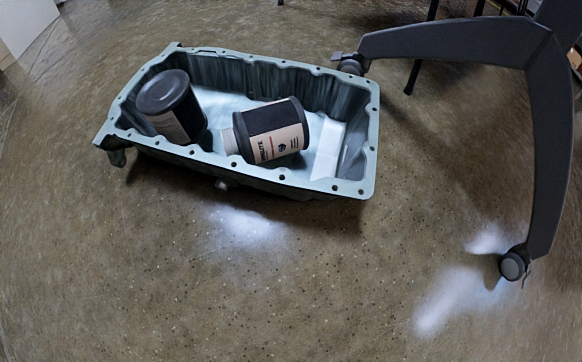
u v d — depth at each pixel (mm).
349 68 435
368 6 720
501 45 166
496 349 215
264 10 650
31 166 360
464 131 438
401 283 294
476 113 473
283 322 270
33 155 376
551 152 154
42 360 157
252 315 273
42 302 222
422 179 375
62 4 1452
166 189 353
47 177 349
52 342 189
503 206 351
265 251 315
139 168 369
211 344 249
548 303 230
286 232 329
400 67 527
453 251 313
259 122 298
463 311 263
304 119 308
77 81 507
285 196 355
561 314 201
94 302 251
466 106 481
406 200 356
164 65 358
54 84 518
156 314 261
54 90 500
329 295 288
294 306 281
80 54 596
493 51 181
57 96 482
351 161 307
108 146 284
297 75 352
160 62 350
